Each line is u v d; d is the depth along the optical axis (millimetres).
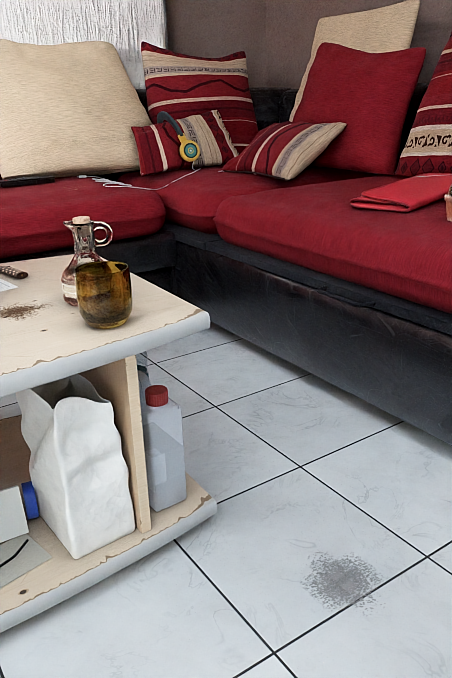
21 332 875
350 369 1410
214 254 1811
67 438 883
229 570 982
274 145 2003
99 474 933
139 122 2203
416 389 1253
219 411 1471
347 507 1122
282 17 2896
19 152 1965
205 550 1026
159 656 836
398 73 1919
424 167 1749
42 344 830
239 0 2884
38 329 884
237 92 2459
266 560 1001
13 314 947
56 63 2107
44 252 1762
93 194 1828
